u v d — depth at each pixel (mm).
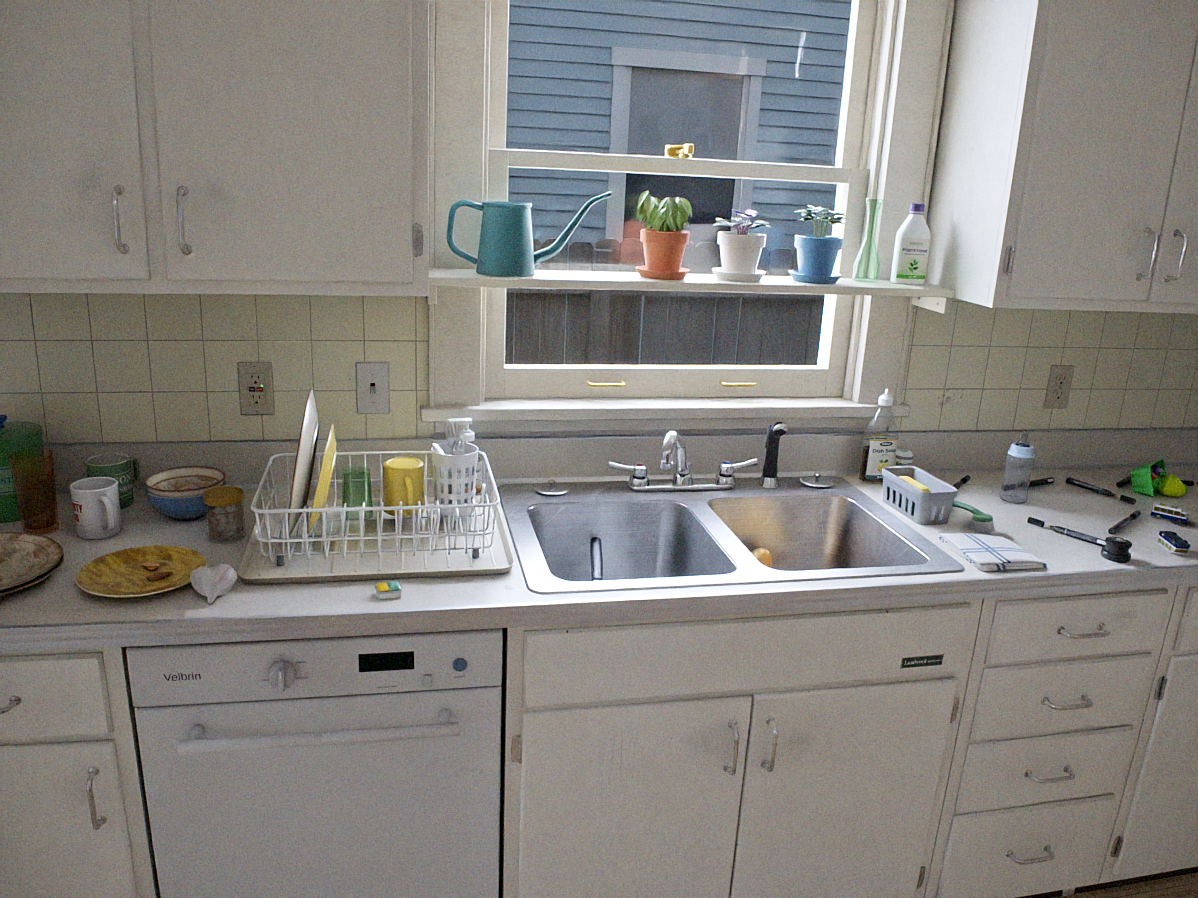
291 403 1974
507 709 1622
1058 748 1913
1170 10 1787
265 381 1944
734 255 1952
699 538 1929
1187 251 1958
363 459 2029
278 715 1526
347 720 1554
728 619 1656
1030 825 1964
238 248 1567
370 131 1556
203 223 1544
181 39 1456
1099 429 2421
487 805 1662
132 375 1889
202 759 1521
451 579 1612
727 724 1714
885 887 1926
